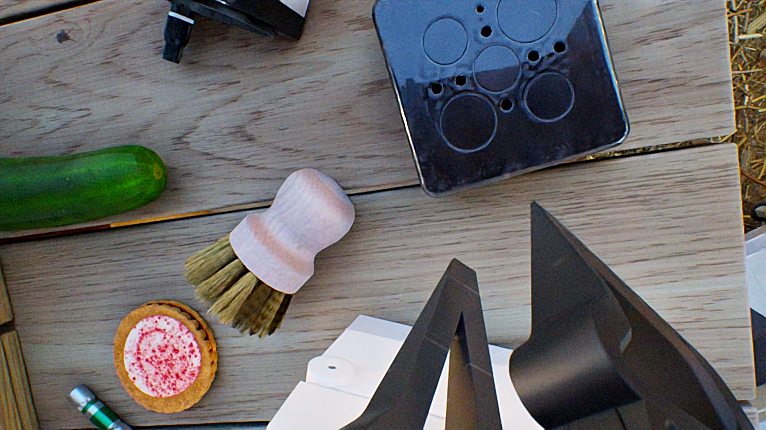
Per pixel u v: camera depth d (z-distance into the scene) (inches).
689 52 10.09
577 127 9.05
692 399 4.08
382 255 11.91
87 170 11.32
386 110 11.45
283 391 12.90
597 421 3.20
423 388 5.47
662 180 10.50
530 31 9.01
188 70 12.27
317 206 10.23
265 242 10.30
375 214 11.81
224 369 13.16
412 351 5.81
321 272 12.27
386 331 11.17
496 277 11.44
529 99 9.16
